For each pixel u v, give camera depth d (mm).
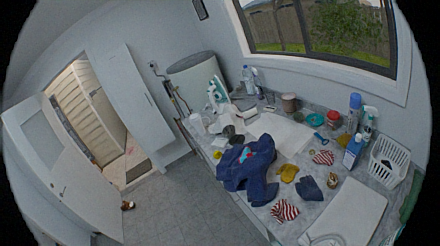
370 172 398
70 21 838
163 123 1826
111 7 1160
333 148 617
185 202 1711
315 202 466
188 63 1331
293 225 434
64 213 1079
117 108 1654
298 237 373
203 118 1301
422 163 179
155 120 1769
